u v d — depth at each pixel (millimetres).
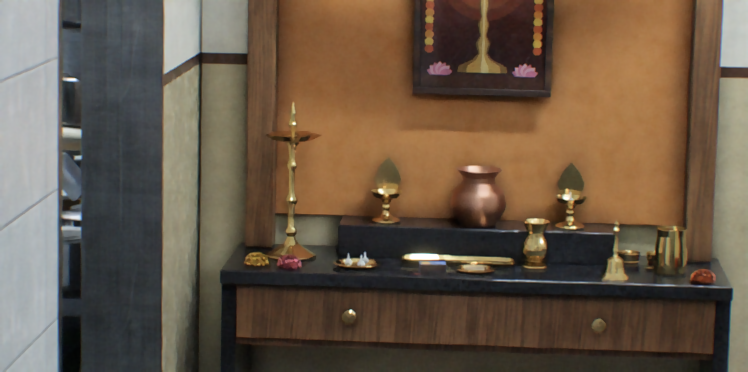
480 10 4617
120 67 4161
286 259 4461
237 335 4482
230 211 4766
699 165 4607
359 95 4691
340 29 4673
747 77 4647
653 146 4665
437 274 4446
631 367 4758
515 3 4609
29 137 3019
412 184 4712
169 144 4322
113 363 4249
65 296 4582
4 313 2899
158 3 4150
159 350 4252
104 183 4209
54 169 3196
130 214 4215
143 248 4223
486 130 4684
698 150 4602
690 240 4632
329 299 4458
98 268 4235
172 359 4452
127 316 4246
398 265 4536
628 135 4665
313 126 4708
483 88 4642
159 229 4215
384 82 4683
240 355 4598
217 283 4792
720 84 4653
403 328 4457
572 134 4673
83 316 4258
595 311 4425
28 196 3025
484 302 4437
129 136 4192
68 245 4607
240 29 4704
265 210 4684
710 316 4411
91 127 4194
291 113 4560
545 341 4441
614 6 4626
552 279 4419
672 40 4629
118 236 4211
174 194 4409
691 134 4598
